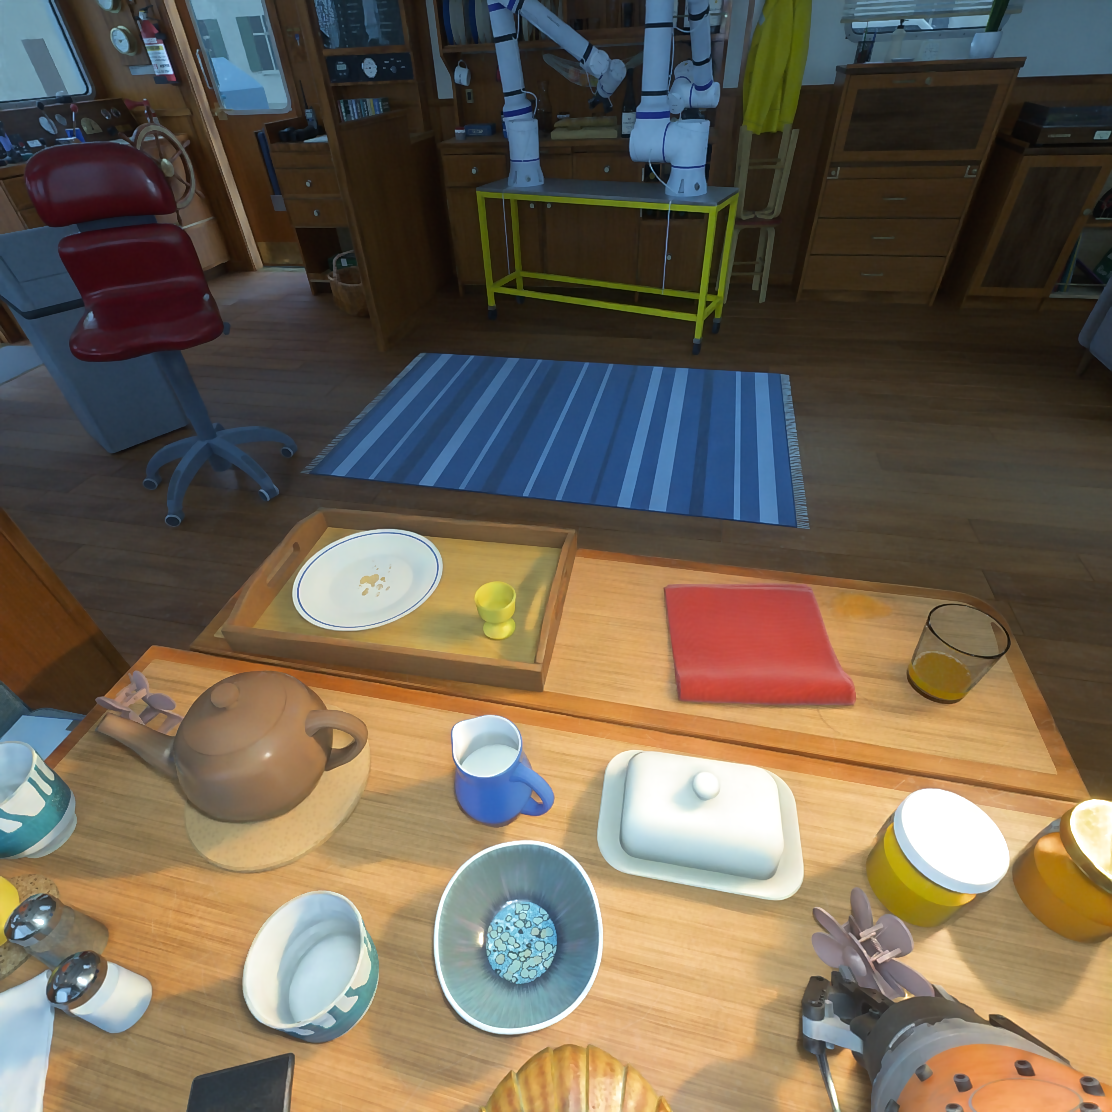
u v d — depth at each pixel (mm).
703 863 511
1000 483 2178
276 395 3003
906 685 663
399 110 3213
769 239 3496
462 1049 439
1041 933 479
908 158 3136
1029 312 3418
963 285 3486
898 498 2135
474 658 668
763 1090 415
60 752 645
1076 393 2668
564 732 636
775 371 2970
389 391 2974
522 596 783
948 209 3238
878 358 3034
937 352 3059
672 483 2259
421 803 583
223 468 2347
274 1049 443
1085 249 3496
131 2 3755
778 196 3330
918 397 2702
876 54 3167
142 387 2568
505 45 2971
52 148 1758
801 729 627
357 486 2343
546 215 3603
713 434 2522
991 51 2919
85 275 1928
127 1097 426
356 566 833
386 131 3116
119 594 1922
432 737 638
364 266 3066
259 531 2147
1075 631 1642
